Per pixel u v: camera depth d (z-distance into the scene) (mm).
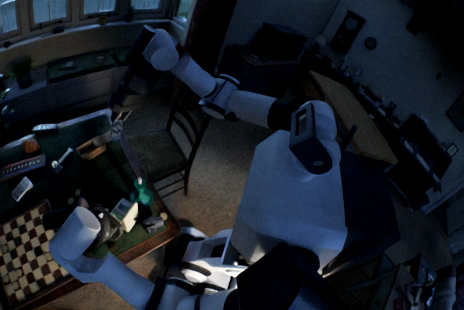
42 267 488
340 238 283
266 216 296
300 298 191
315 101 323
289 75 2700
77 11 1440
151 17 2103
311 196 326
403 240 2153
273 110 548
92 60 1732
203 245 816
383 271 1258
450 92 1956
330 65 3079
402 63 2402
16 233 503
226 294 290
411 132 2514
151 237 748
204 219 1632
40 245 532
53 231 590
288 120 493
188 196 1720
